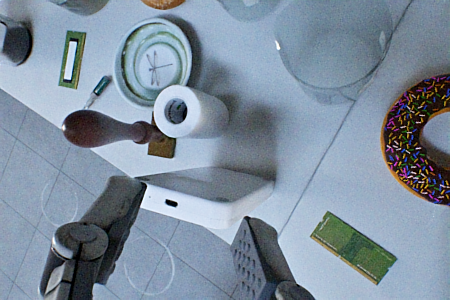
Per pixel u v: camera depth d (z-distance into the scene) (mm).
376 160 282
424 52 269
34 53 418
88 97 389
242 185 249
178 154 348
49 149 1415
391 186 278
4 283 1514
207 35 336
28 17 421
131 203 96
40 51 414
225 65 329
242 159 324
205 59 337
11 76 432
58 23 404
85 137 230
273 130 313
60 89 404
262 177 314
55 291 60
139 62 354
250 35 320
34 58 418
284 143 309
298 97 305
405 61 274
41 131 1430
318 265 299
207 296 1164
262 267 91
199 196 187
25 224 1466
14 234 1490
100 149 383
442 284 266
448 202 240
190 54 317
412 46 272
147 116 361
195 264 1179
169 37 338
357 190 288
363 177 286
